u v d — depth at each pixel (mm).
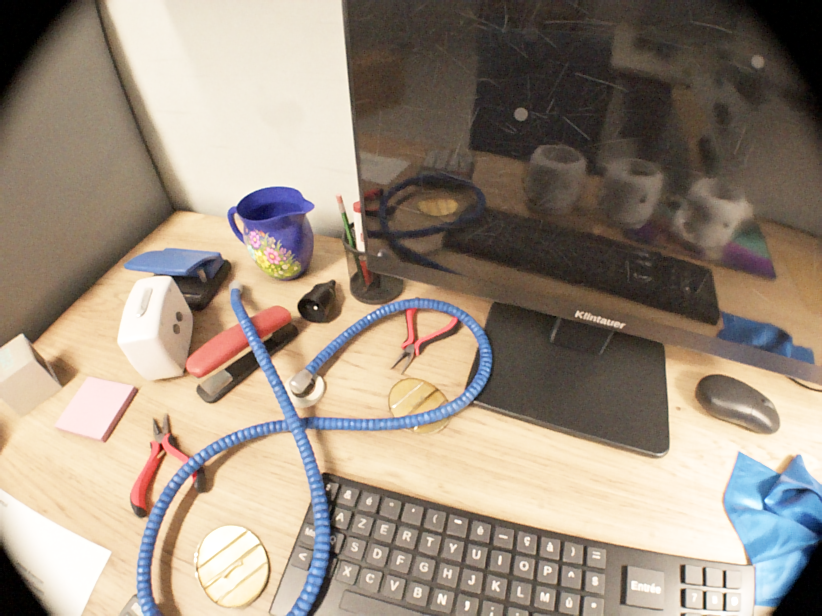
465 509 396
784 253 295
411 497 387
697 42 226
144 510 379
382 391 490
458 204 377
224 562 358
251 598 335
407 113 332
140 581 319
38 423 450
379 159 373
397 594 330
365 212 422
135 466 420
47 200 542
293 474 420
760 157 256
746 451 427
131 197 692
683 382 495
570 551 347
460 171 353
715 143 264
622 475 416
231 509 394
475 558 347
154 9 509
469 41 277
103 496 395
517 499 402
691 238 319
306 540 359
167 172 736
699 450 431
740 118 246
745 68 223
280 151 633
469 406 476
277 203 607
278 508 396
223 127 629
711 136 262
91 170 602
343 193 656
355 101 340
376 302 583
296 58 517
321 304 539
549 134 305
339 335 524
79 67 527
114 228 673
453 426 458
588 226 347
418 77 308
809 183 251
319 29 482
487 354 493
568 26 249
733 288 334
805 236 278
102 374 504
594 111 281
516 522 371
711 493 397
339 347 518
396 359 515
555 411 456
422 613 321
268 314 512
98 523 376
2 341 513
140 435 446
